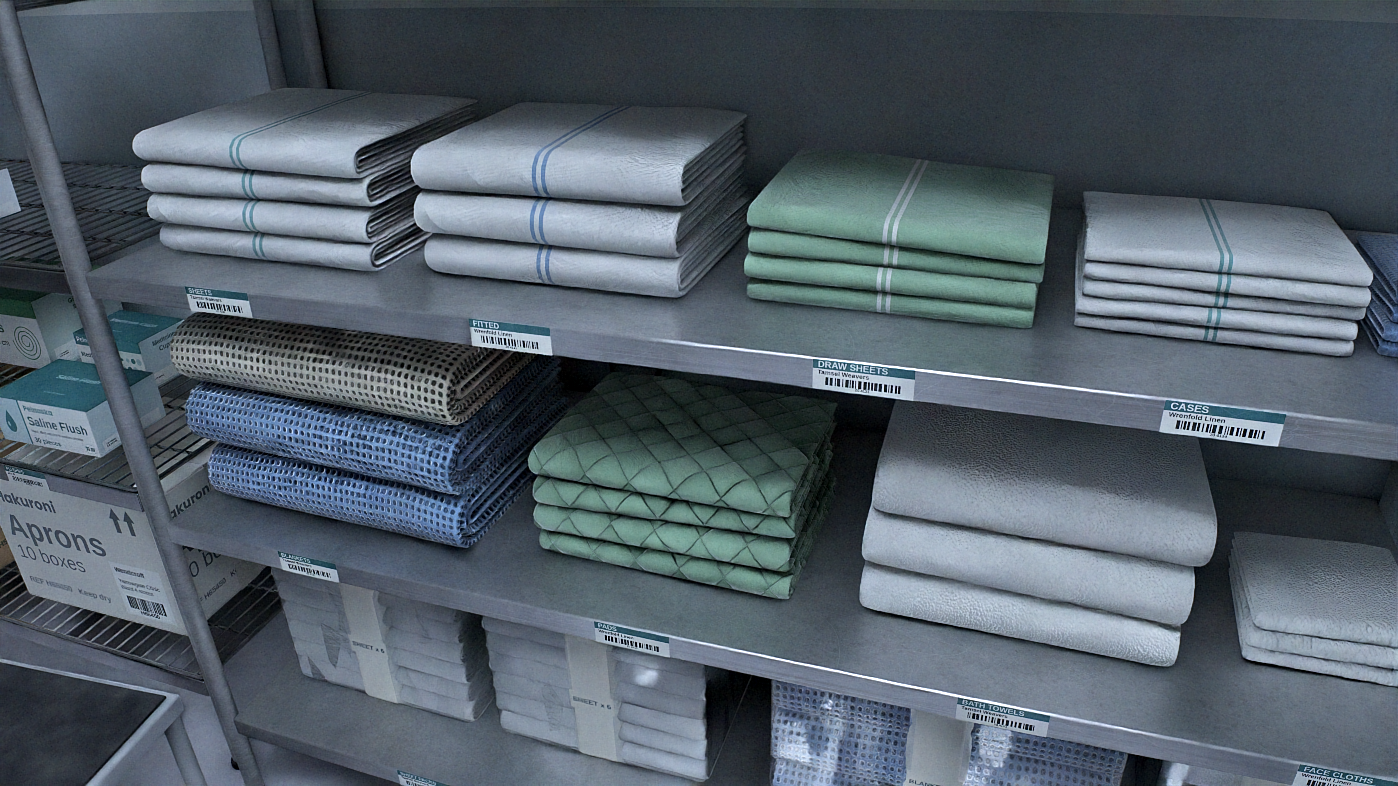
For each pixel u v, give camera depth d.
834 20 1.181
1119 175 1.151
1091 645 0.958
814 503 1.165
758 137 1.277
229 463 1.240
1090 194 0.950
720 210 1.041
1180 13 1.055
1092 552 0.932
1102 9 1.080
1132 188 1.153
